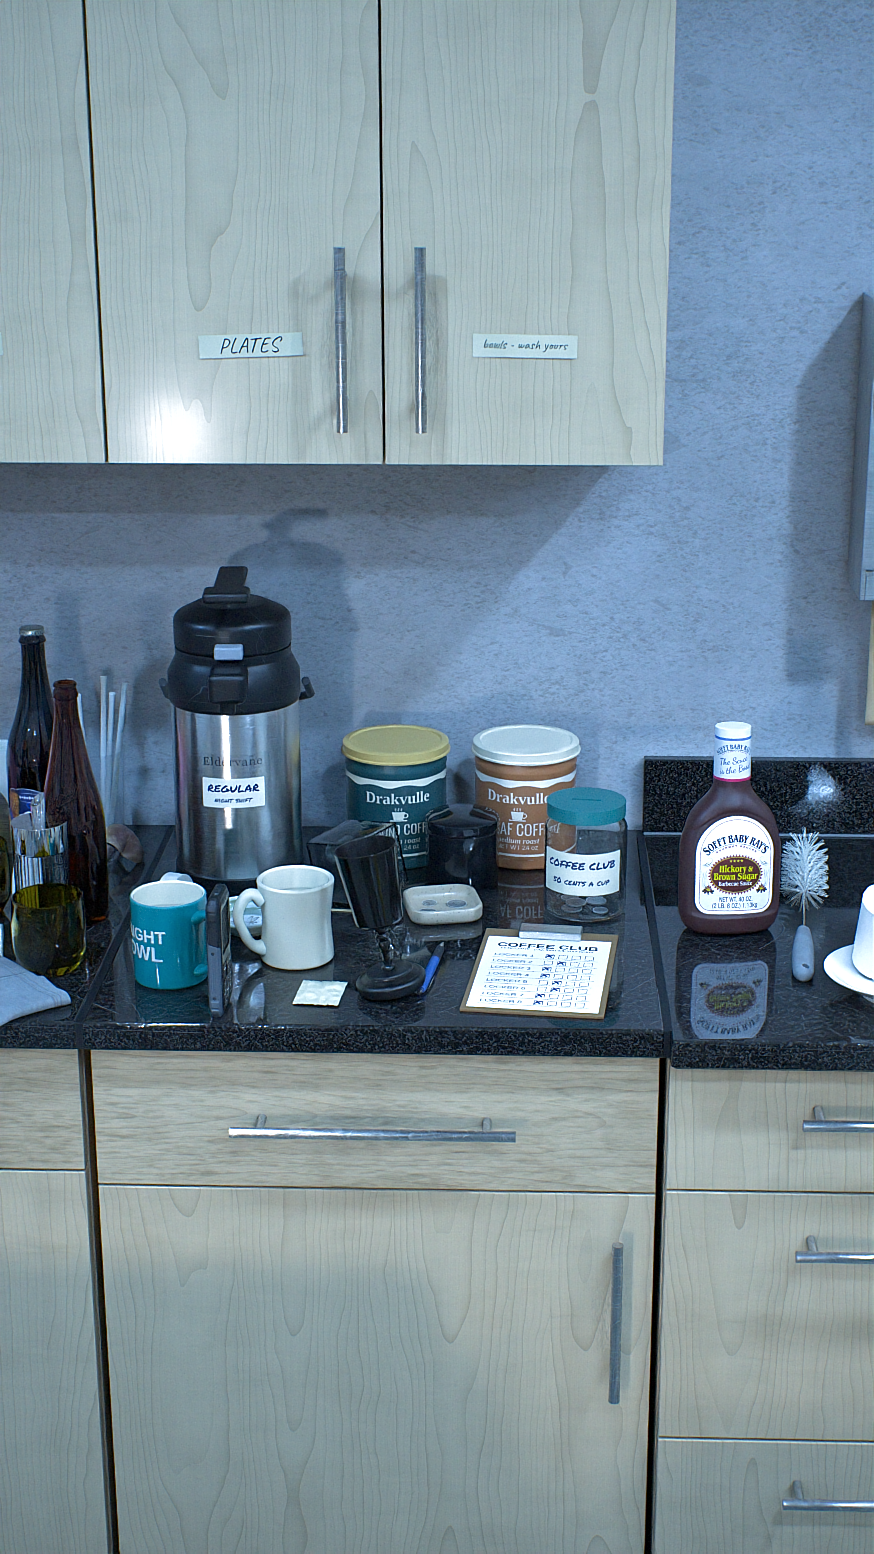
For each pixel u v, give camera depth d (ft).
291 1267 7.662
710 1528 7.881
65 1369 7.838
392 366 7.532
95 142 7.338
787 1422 7.731
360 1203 7.573
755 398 8.606
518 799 8.602
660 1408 7.733
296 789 8.333
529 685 9.006
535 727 8.904
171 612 8.967
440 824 8.392
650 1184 7.507
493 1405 7.805
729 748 7.864
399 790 8.591
